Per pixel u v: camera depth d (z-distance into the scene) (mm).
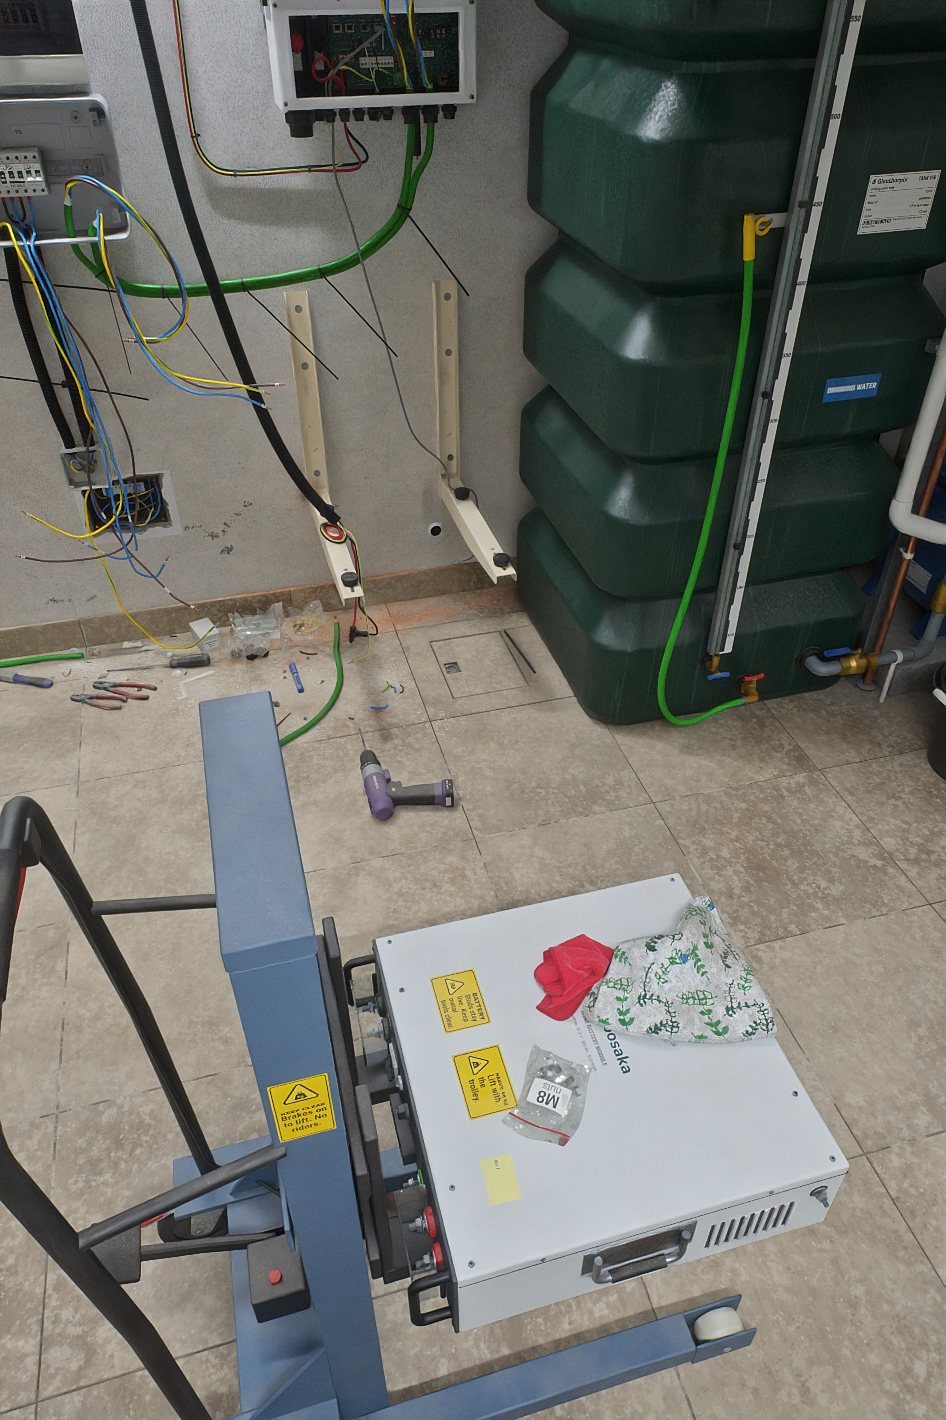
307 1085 824
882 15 1677
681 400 2015
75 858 2233
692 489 2207
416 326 2584
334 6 1956
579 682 2584
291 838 783
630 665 2431
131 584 2815
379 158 2324
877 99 1791
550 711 2645
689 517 2205
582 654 2522
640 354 1974
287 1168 898
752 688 2519
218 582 2884
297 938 708
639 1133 1102
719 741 2545
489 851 2244
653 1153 1084
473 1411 1339
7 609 2763
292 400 2615
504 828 2302
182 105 2161
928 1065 1824
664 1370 1444
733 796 2384
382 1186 992
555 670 2791
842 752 2510
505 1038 1195
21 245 2156
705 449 2105
